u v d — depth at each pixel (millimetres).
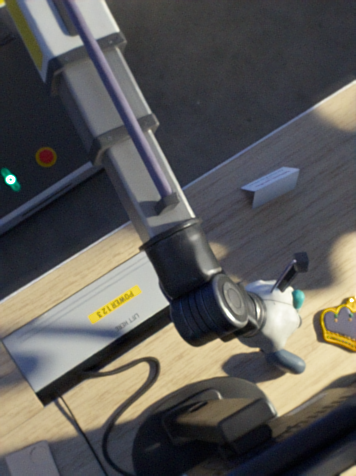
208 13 2523
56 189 2092
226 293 1041
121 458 1332
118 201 2373
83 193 2359
